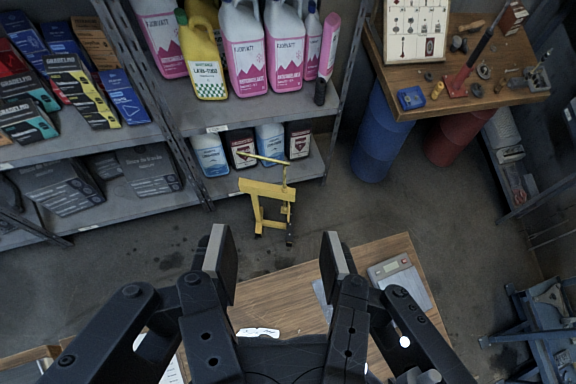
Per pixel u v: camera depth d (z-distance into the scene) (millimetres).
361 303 73
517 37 1246
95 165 1131
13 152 776
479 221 1878
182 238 1364
